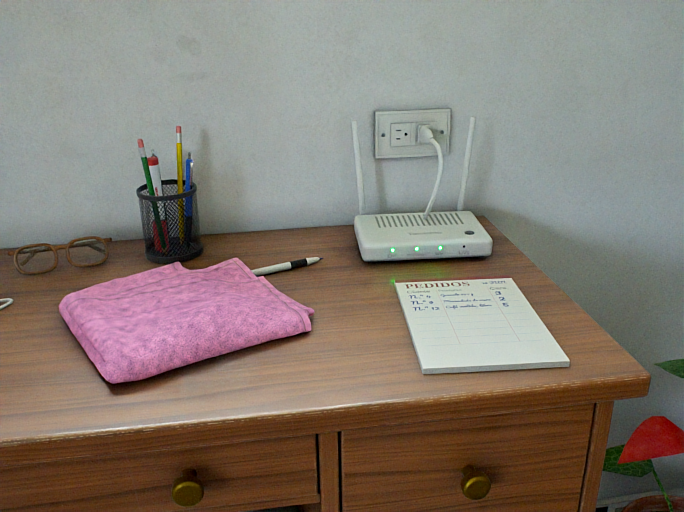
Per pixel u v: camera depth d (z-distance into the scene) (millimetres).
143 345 660
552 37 1011
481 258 933
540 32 1006
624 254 1177
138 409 618
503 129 1055
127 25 916
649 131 1094
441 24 979
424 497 705
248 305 735
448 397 631
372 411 622
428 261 927
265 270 888
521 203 1109
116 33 917
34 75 921
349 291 843
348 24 960
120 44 923
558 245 1150
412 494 700
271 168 1023
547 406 651
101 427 593
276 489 671
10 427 595
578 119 1068
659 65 1054
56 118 947
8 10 886
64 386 654
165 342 668
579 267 1173
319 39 961
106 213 1010
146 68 940
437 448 682
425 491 702
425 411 631
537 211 1119
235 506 678
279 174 1028
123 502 649
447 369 665
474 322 748
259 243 999
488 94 1030
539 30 1004
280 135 1006
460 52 999
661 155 1114
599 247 1164
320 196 1051
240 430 608
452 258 935
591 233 1151
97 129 962
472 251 919
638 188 1131
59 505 639
